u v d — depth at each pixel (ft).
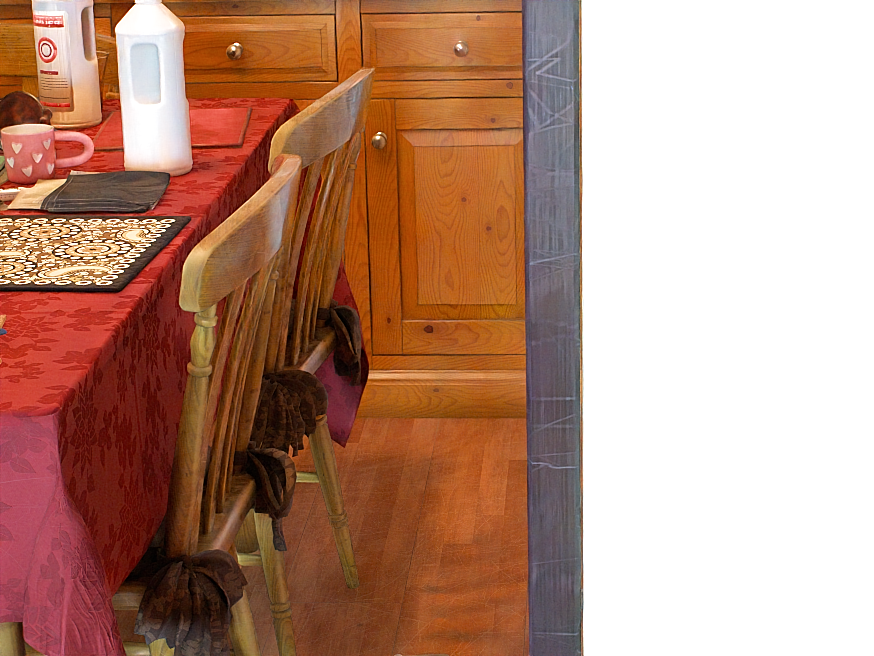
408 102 12.564
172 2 12.480
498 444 12.601
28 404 5.832
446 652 9.798
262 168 9.561
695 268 0.704
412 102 12.562
